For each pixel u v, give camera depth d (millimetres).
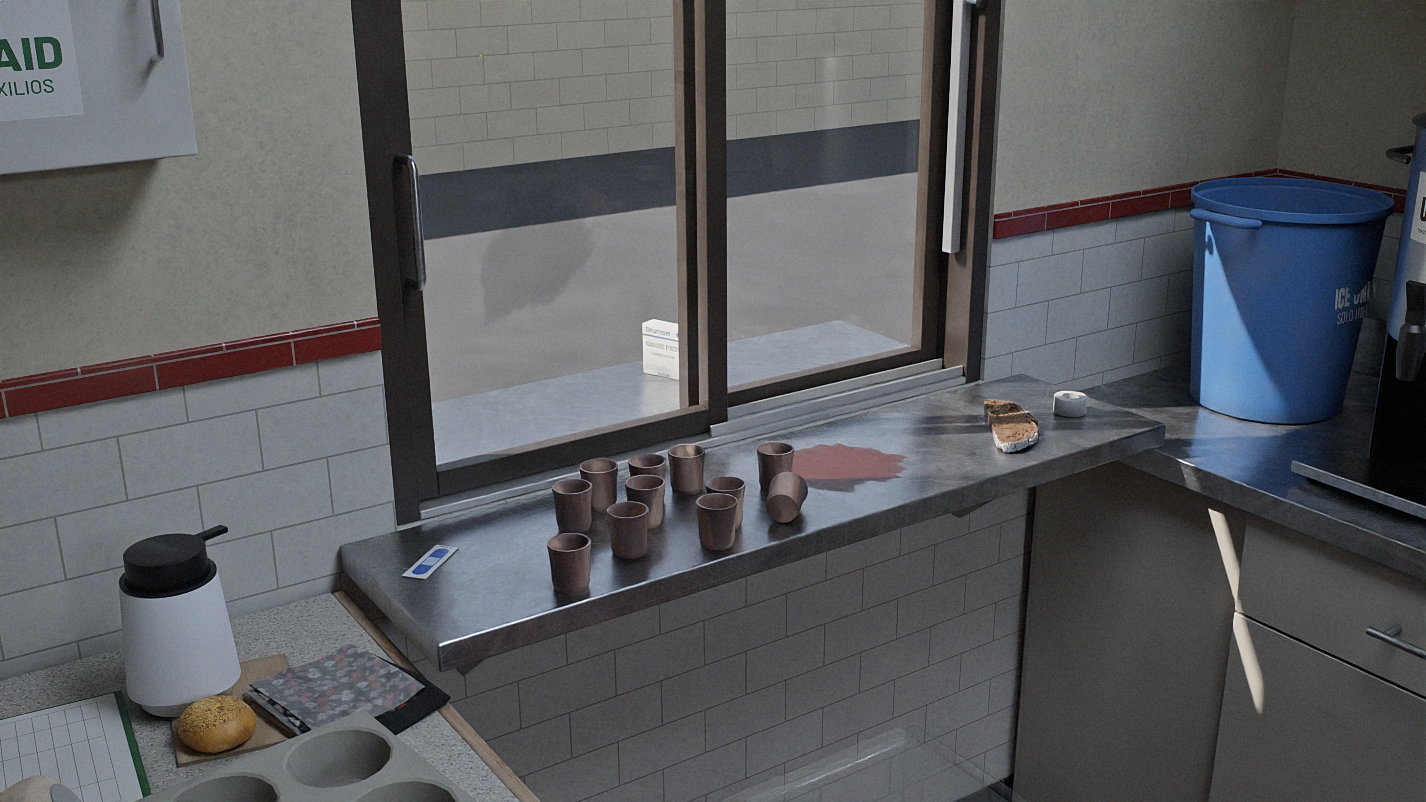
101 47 1288
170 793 1216
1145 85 2286
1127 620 2260
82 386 1467
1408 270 1854
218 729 1345
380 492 1707
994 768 2563
